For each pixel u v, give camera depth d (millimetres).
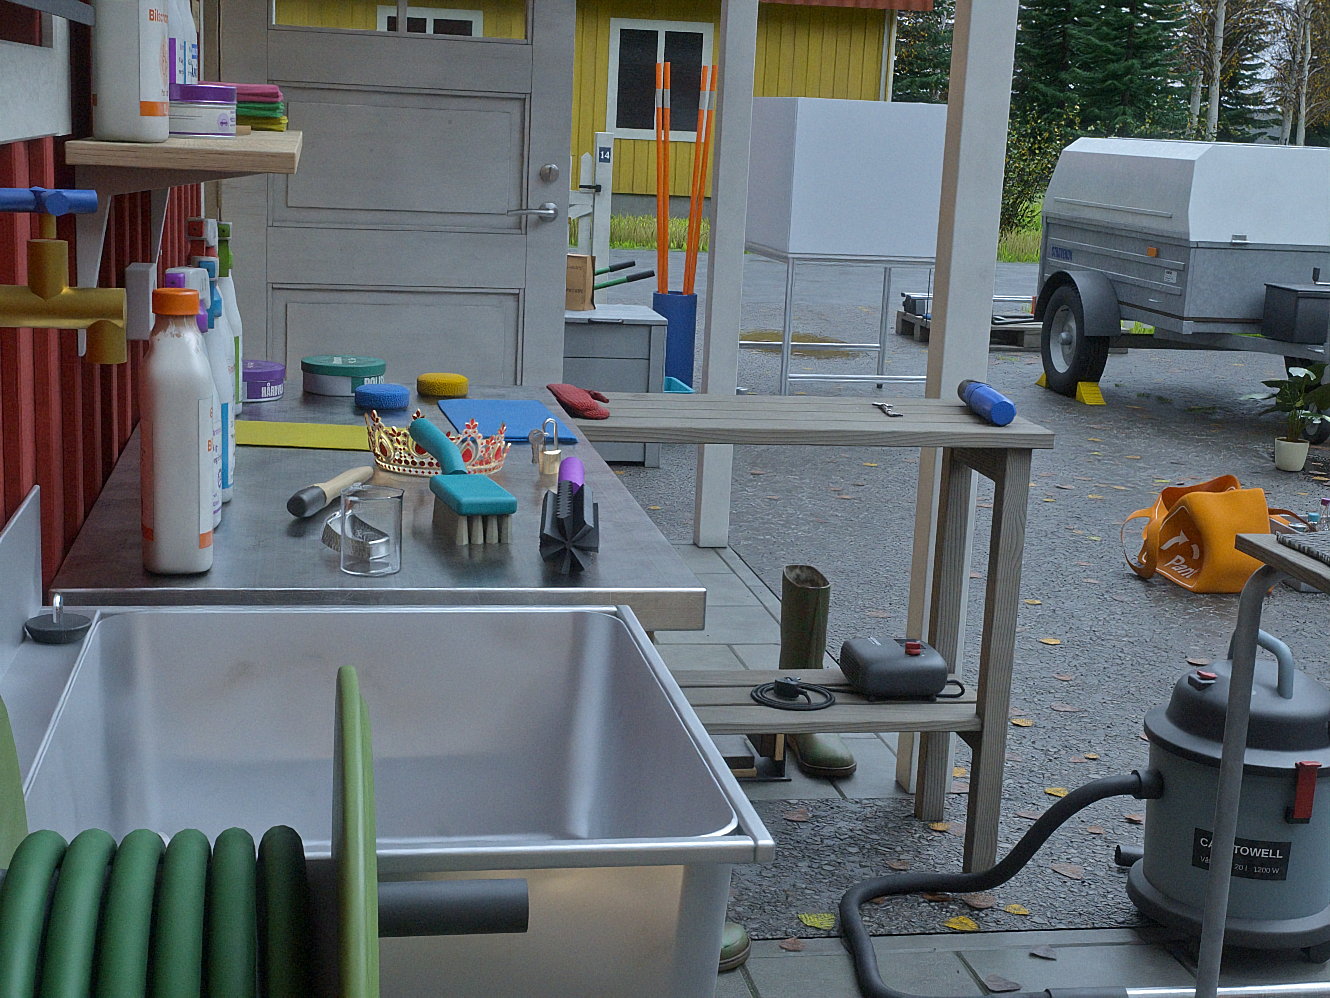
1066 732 4097
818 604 3815
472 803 1566
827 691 3313
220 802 1527
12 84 1369
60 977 661
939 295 3514
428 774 1556
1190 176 8368
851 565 5537
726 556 5576
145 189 1733
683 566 1728
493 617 1545
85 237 1732
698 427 2990
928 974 2901
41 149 1542
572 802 1578
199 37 3598
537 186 4847
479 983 1081
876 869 3296
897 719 3195
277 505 1901
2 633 1300
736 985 2836
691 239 8362
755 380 9315
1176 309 8445
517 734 1564
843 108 7768
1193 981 2925
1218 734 2927
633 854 1063
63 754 1244
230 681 1514
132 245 2364
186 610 1502
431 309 4850
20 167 1408
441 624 1538
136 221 2359
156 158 1654
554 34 4776
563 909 1078
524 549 1764
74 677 1321
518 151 4829
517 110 4806
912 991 2842
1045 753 3953
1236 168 8390
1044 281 9970
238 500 1916
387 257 4784
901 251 7953
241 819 1533
